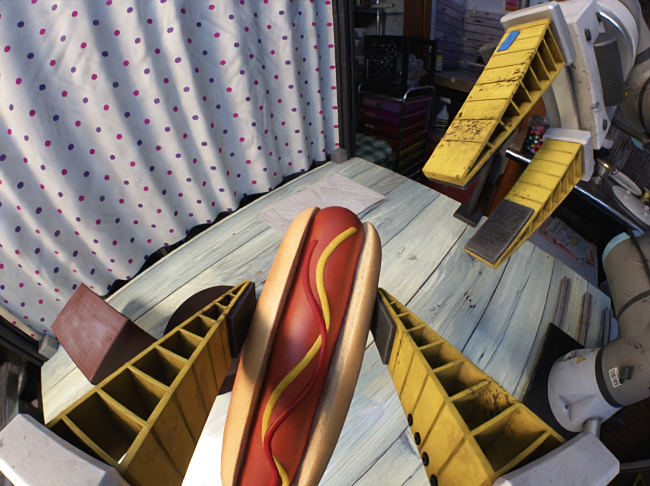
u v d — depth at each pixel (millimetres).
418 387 53
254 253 477
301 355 78
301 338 79
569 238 848
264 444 68
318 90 561
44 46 123
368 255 90
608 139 517
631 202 466
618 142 583
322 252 87
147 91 305
